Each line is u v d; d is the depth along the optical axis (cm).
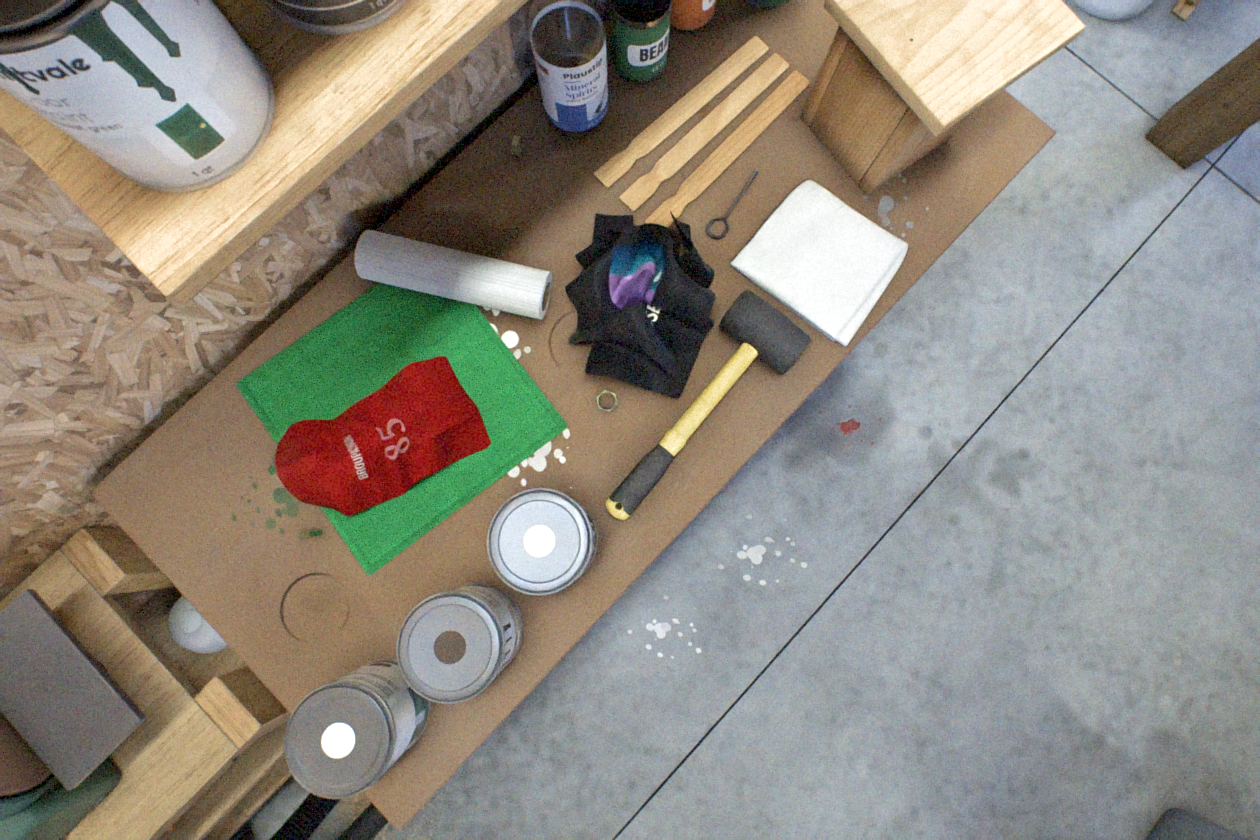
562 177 89.0
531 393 84.2
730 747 160.8
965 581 167.5
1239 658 165.2
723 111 90.4
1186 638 165.8
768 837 157.7
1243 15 193.7
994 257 181.2
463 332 85.3
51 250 58.3
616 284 82.7
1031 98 188.8
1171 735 162.2
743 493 170.4
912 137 76.9
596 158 89.5
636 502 80.1
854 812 158.7
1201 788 160.3
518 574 68.6
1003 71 67.8
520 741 160.5
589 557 69.2
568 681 162.8
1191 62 191.1
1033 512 170.4
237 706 85.7
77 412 74.2
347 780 65.3
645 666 163.5
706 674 163.4
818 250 86.7
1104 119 188.0
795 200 87.8
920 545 168.8
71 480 81.4
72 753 72.5
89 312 65.9
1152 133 184.5
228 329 83.2
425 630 67.6
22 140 40.7
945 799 159.4
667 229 85.0
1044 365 176.5
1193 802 159.8
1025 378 175.9
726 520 169.3
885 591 166.9
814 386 84.9
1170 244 182.3
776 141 90.2
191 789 84.1
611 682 162.8
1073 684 163.8
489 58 83.5
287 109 41.2
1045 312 178.9
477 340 85.2
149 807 83.7
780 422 84.1
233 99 37.4
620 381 84.7
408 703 71.8
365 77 41.6
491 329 85.5
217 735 85.1
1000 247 181.7
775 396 84.6
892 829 158.2
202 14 34.3
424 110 81.4
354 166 79.2
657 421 84.0
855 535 169.0
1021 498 170.9
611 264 80.7
